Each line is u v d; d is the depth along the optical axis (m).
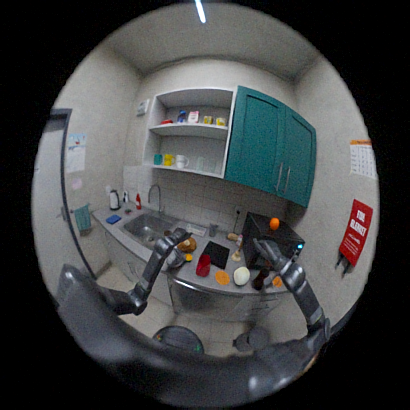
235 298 0.443
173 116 0.767
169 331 0.443
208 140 0.789
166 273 0.477
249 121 0.449
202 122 0.749
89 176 0.518
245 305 0.521
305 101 0.281
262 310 0.534
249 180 0.544
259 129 0.450
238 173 0.547
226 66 0.490
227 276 0.517
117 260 0.768
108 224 0.611
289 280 0.160
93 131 0.380
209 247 0.716
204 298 0.489
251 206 0.885
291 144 0.411
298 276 0.145
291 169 0.463
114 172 0.922
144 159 0.708
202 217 1.011
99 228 0.720
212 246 0.732
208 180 0.900
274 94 0.498
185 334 0.456
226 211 0.946
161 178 0.983
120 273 0.904
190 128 0.632
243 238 0.811
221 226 0.998
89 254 0.520
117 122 0.680
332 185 0.228
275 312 0.461
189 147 0.835
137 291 0.258
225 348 0.417
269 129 0.433
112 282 0.705
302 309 0.089
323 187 0.325
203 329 0.640
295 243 0.455
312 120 0.300
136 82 0.570
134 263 0.627
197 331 0.609
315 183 0.415
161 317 0.660
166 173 0.957
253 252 0.551
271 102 0.358
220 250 0.703
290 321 0.243
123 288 0.743
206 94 0.530
